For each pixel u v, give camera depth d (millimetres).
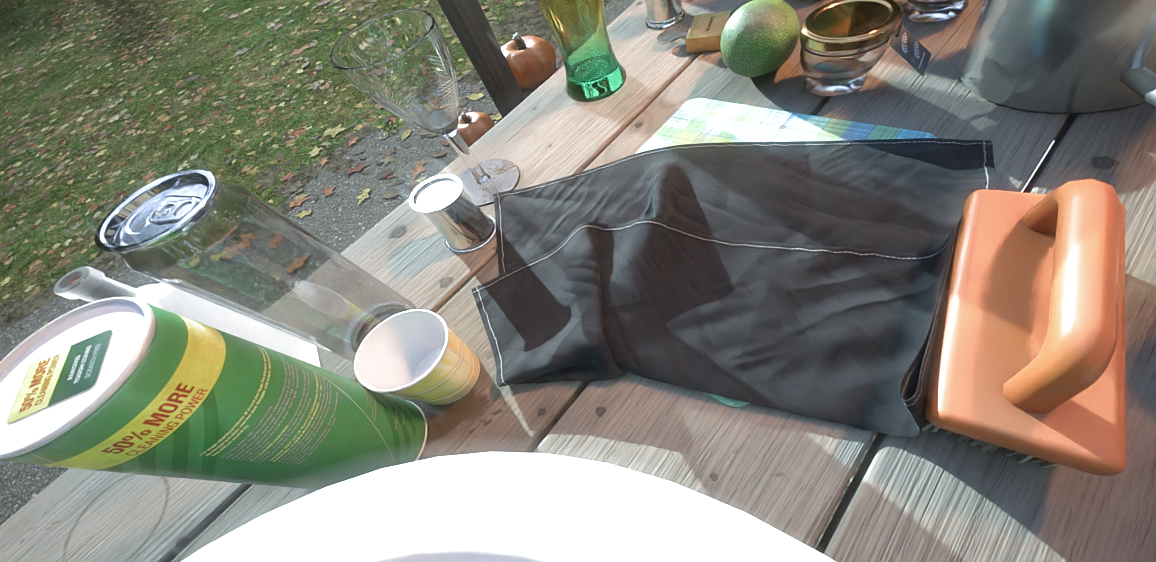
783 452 248
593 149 442
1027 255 237
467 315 360
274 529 90
